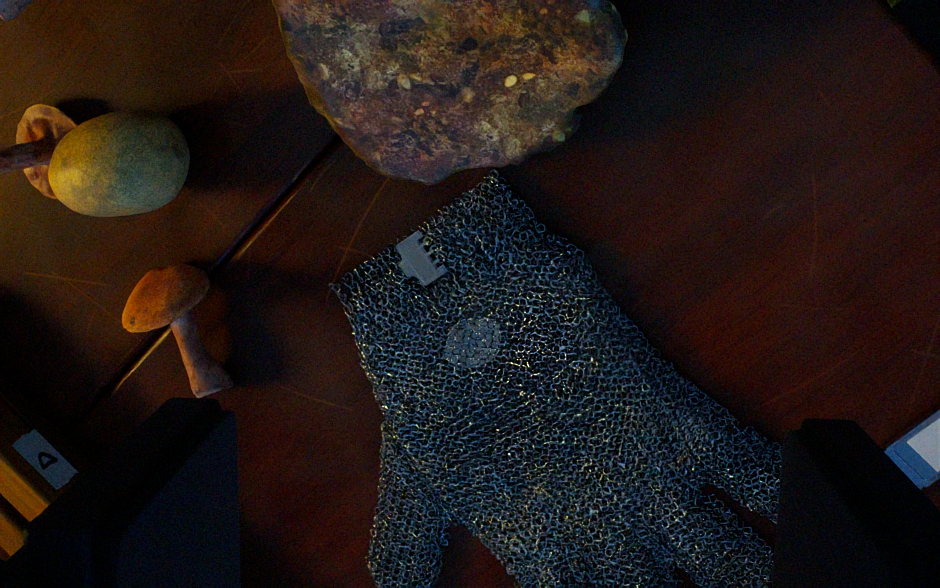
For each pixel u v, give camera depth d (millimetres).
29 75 439
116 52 425
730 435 403
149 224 448
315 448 462
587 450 426
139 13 417
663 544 427
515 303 405
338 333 441
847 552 98
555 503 428
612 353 399
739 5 359
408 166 386
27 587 88
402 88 362
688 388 404
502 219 396
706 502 416
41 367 488
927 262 370
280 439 466
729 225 384
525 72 348
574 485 432
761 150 372
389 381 429
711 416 401
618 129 383
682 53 369
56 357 483
